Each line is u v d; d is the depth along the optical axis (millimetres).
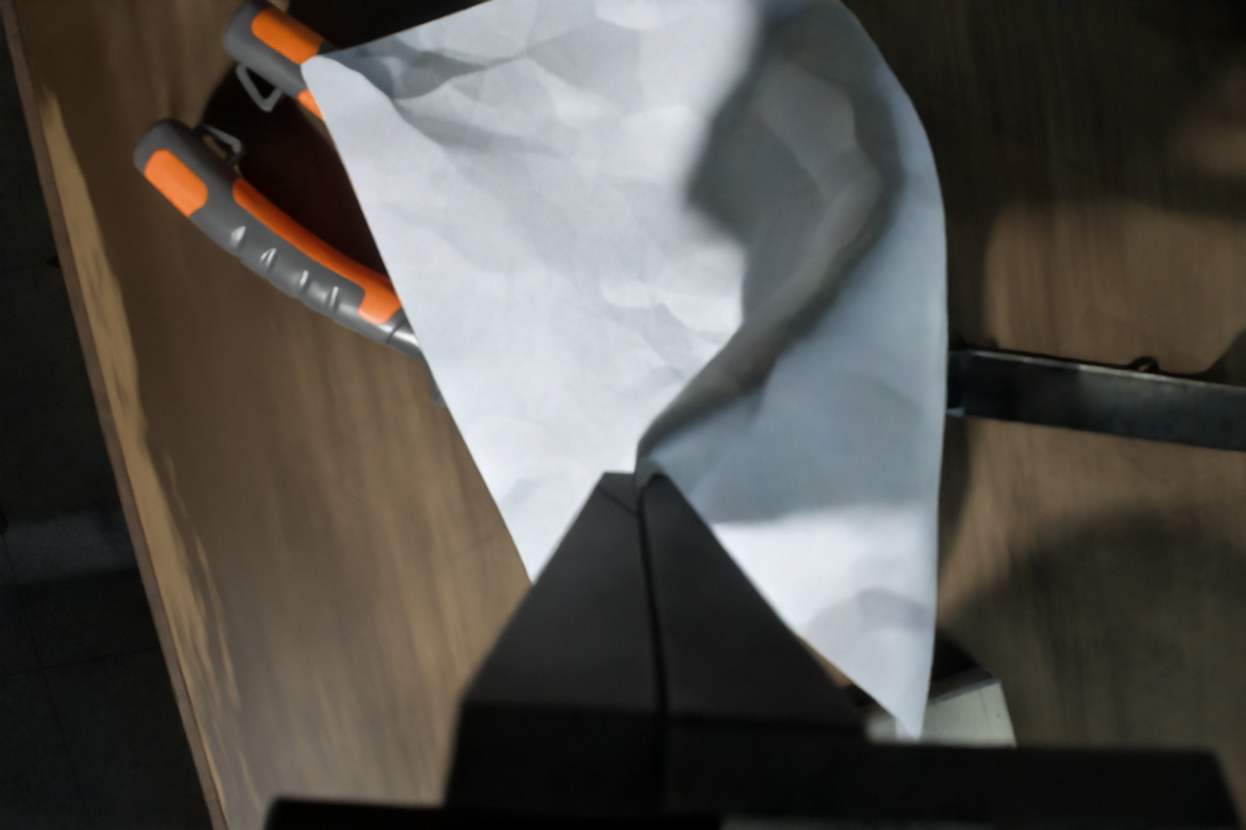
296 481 253
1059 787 63
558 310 229
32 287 999
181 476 251
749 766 63
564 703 70
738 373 161
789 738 65
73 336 1008
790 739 64
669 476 163
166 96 238
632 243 230
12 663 1056
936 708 252
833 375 162
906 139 183
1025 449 258
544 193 223
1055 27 242
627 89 225
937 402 178
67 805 1082
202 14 235
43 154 240
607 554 111
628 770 66
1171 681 269
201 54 237
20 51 236
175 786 1082
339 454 252
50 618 1050
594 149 226
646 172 229
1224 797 63
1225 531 263
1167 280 252
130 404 248
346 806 81
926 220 176
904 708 182
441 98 216
